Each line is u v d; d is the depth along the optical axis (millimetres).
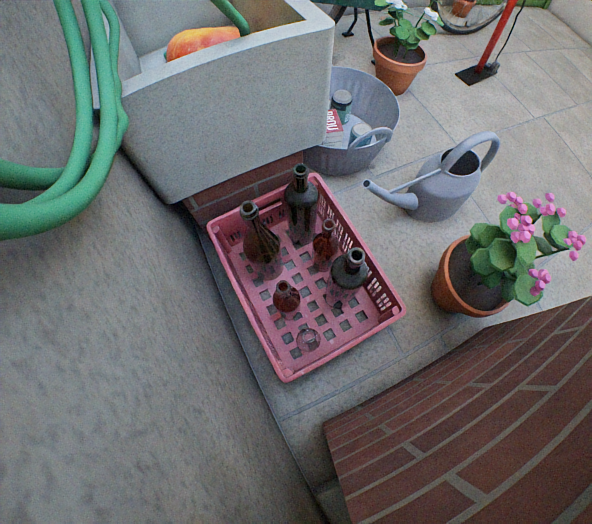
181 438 228
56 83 233
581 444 142
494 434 236
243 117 448
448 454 252
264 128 491
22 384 101
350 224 684
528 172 956
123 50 471
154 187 493
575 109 1116
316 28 357
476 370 461
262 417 574
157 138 402
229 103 410
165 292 374
